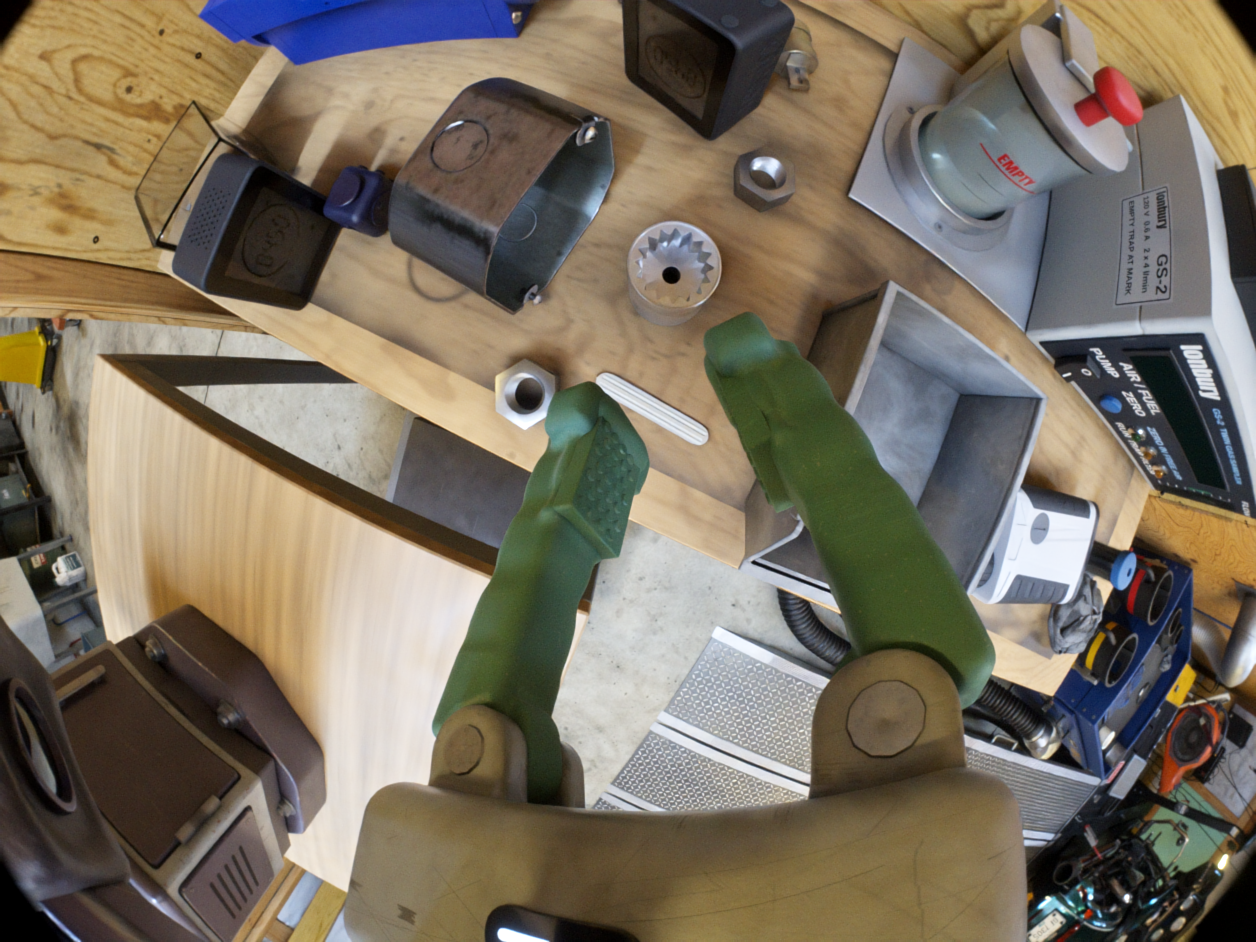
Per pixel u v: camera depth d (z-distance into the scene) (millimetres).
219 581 252
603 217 226
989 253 214
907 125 194
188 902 81
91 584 1391
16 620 632
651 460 243
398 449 1078
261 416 1215
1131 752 864
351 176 189
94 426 242
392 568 244
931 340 183
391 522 254
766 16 126
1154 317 110
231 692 217
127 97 135
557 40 210
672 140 219
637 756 1323
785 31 136
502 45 210
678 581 1244
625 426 125
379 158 222
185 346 1189
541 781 66
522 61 212
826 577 69
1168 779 680
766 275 228
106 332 1187
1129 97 55
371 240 230
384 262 232
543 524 101
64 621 1183
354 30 182
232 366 432
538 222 226
